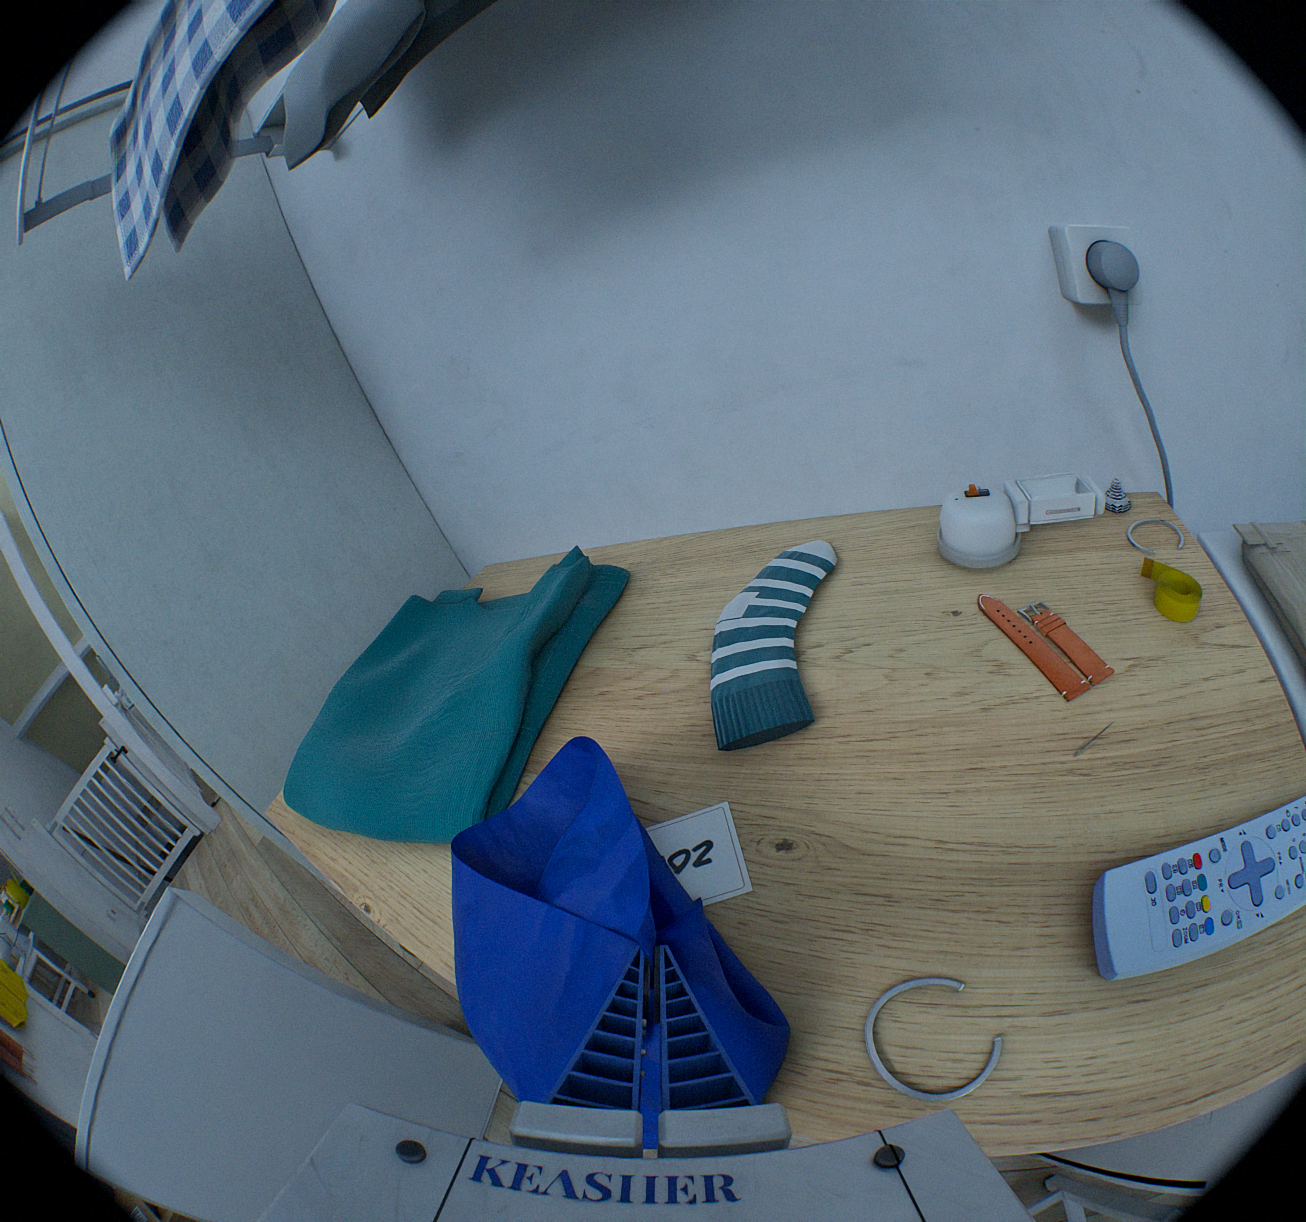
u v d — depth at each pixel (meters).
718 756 0.301
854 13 0.157
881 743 0.260
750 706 0.304
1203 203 0.110
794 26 0.185
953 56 0.154
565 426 0.547
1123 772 0.169
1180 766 0.149
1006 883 0.165
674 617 0.445
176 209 0.158
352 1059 0.500
